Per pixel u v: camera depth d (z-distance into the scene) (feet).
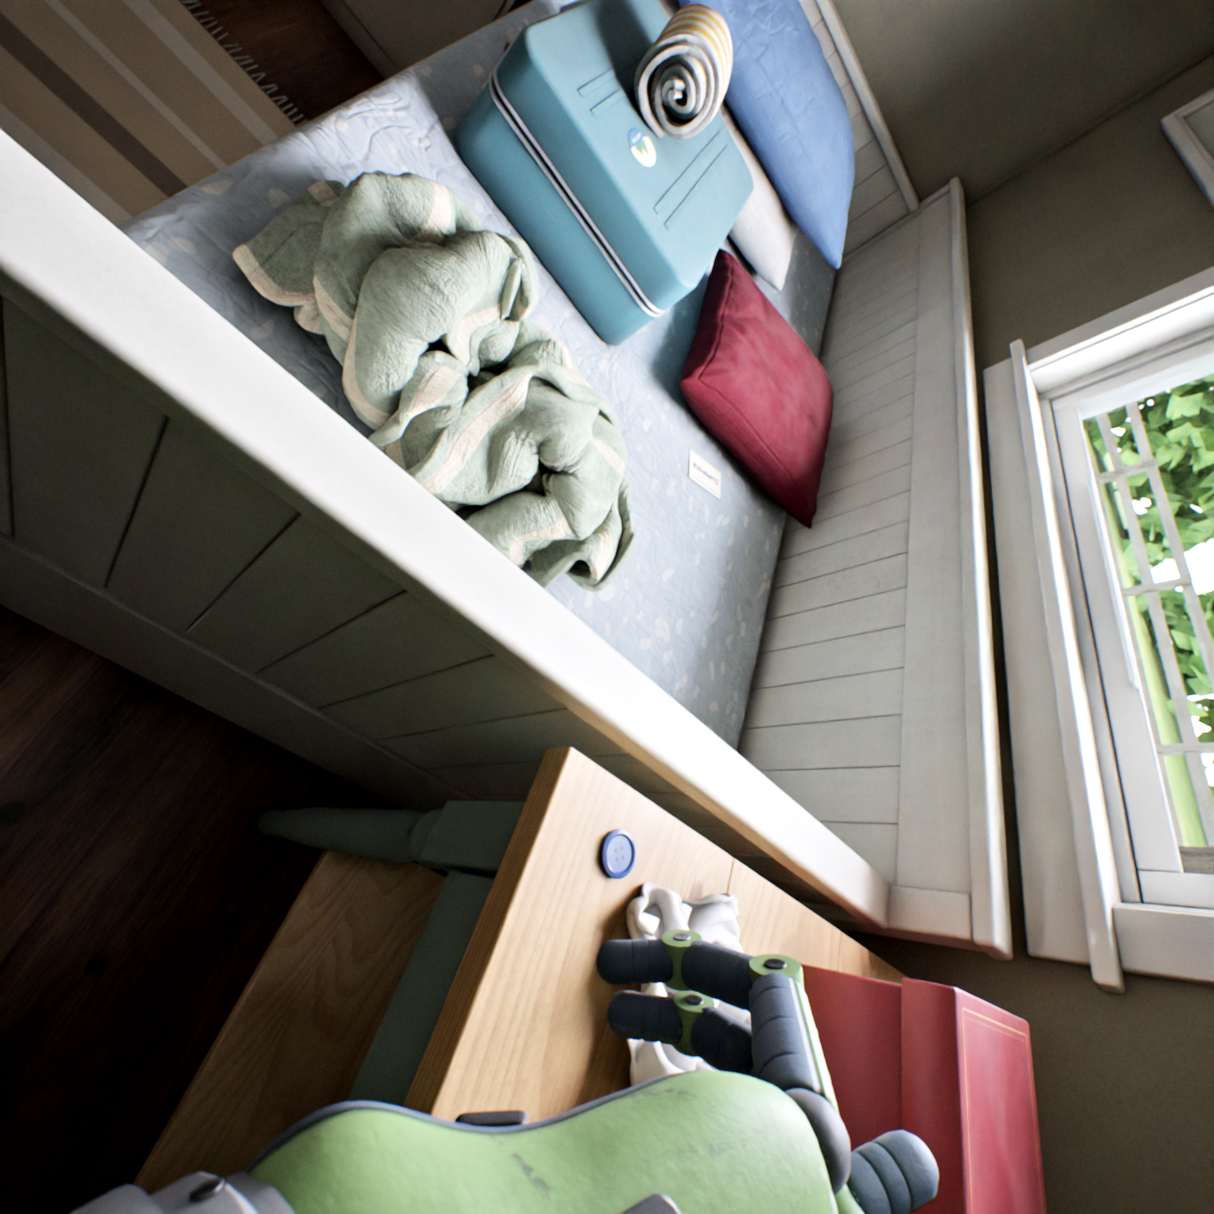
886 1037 1.351
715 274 3.493
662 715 1.453
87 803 2.500
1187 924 1.756
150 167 3.188
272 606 1.529
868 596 3.116
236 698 2.437
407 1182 0.269
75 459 1.216
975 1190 1.158
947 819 2.166
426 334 1.601
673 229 2.551
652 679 2.597
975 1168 1.179
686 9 2.527
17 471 1.344
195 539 1.348
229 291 1.675
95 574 1.742
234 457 0.933
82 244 0.813
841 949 1.805
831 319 5.466
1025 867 2.112
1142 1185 1.555
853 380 4.540
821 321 5.182
